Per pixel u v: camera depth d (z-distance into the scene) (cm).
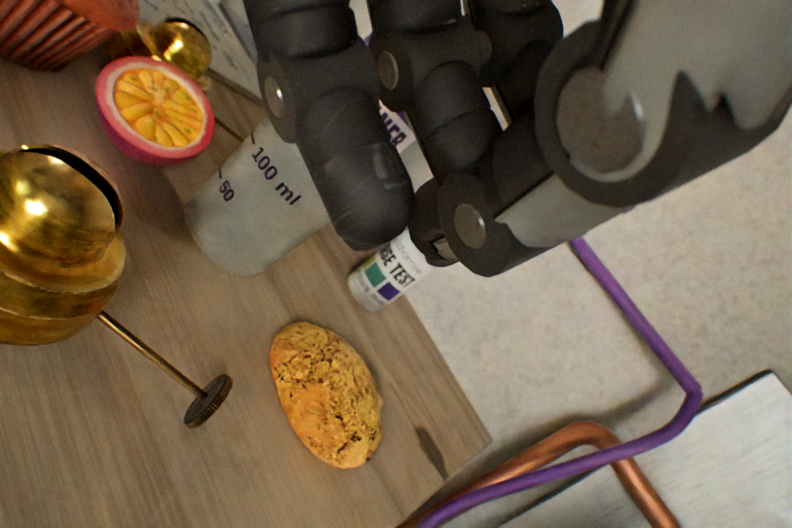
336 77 8.3
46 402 14.1
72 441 14.0
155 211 23.6
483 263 8.9
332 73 8.3
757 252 37.0
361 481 23.7
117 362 16.8
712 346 37.4
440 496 44.0
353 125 8.2
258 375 22.3
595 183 6.1
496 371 43.5
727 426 35.6
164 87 24.2
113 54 27.1
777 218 36.8
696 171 5.5
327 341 24.7
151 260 21.3
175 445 16.6
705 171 5.9
